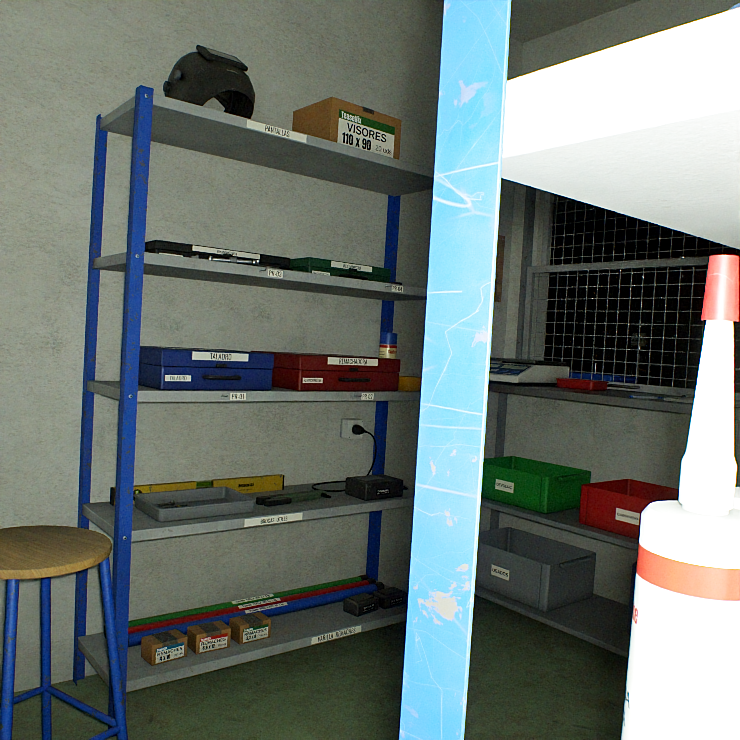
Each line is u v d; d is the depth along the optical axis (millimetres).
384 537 2862
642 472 2690
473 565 263
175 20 2184
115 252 2118
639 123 221
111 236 2107
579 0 2767
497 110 259
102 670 1909
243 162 2364
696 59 206
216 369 1981
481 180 264
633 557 2708
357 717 2005
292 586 2596
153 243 2058
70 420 2067
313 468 2622
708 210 334
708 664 262
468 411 267
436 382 281
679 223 370
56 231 2008
